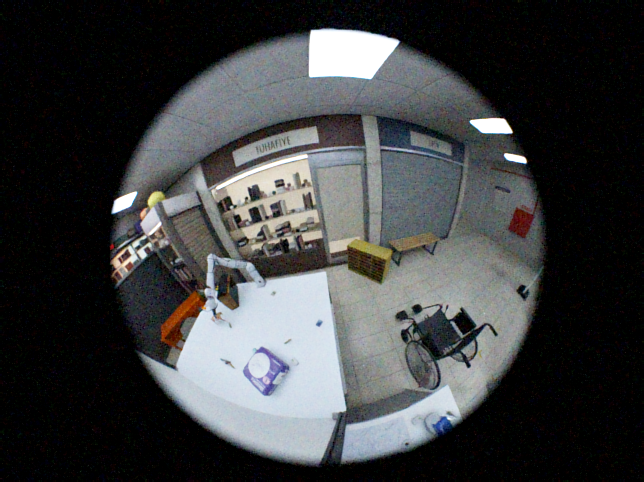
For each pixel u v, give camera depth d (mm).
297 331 811
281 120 1072
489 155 1053
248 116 733
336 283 2287
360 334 1399
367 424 221
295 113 984
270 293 1181
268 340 743
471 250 2104
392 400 506
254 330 814
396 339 1211
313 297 1087
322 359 613
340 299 1966
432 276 1898
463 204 3168
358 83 510
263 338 755
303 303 1041
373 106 913
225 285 988
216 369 451
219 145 1021
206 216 1601
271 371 467
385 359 1033
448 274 1801
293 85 482
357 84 525
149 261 930
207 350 568
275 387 420
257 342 721
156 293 969
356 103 873
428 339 697
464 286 1443
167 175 733
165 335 566
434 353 586
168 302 1221
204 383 309
